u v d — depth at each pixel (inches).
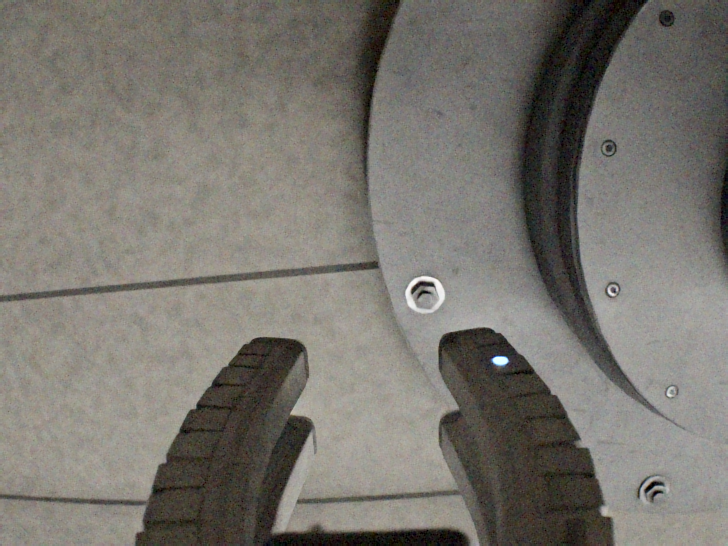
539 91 15.49
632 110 12.05
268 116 17.92
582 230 12.72
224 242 18.91
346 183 18.29
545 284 16.64
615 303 13.06
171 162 18.39
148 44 17.54
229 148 18.21
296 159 18.19
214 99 17.87
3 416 21.00
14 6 17.36
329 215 18.55
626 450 17.97
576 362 17.34
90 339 19.97
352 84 17.58
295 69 17.55
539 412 6.32
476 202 16.39
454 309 17.14
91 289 19.52
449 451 8.11
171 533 4.93
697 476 18.11
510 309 17.06
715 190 12.34
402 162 16.24
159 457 20.94
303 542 3.55
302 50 17.41
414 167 16.26
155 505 5.26
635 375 13.44
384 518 21.04
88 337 19.96
